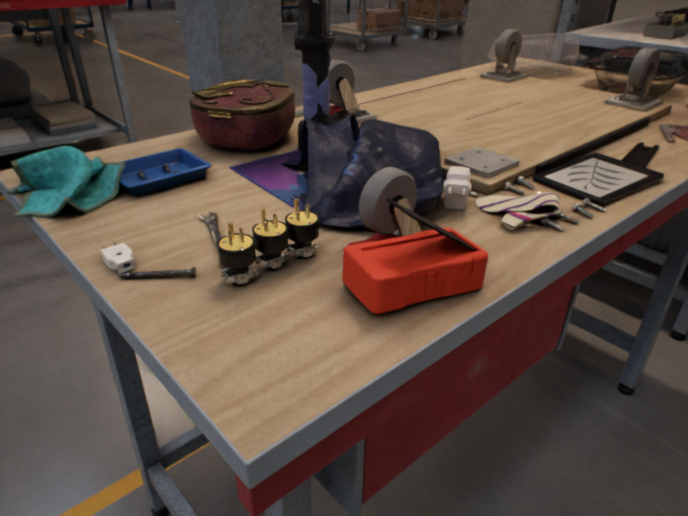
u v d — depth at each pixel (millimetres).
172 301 547
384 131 793
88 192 760
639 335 1511
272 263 592
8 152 2857
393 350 486
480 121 1013
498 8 2428
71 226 682
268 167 853
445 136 939
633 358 1549
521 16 2361
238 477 421
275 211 724
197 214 714
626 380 1590
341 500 618
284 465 415
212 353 481
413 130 824
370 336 503
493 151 876
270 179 812
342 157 764
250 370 463
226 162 874
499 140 922
